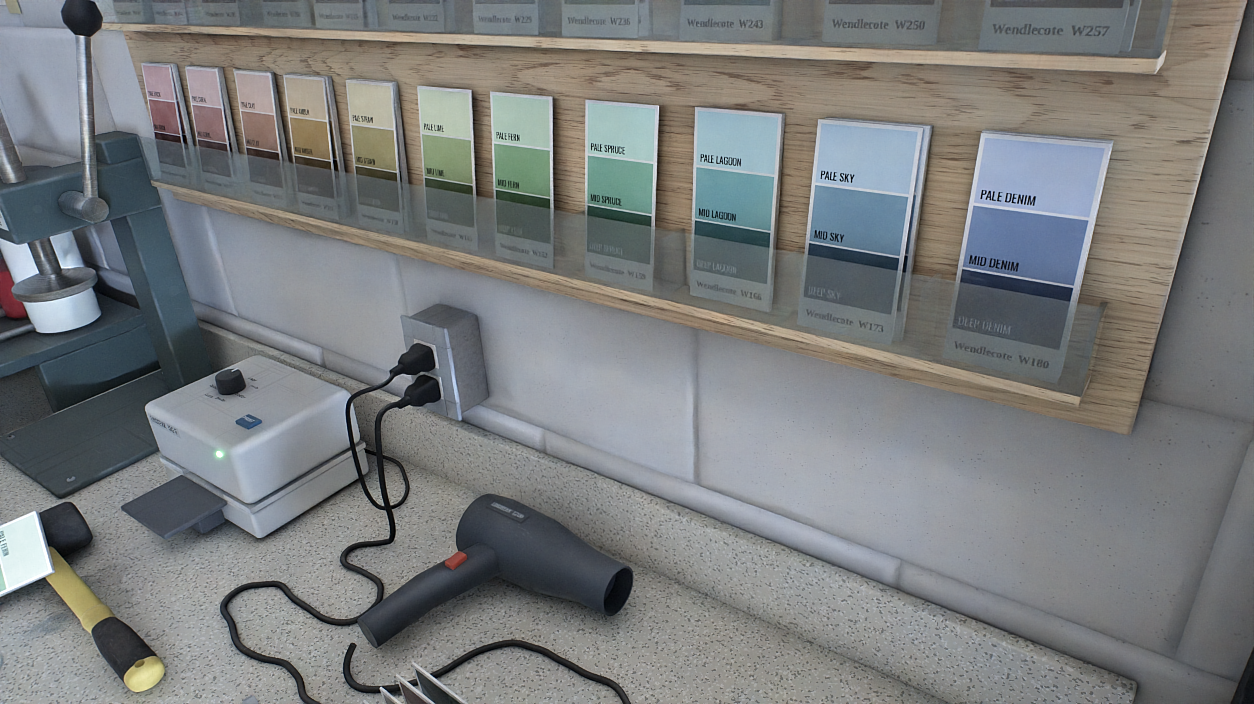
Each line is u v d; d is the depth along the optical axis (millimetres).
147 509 946
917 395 636
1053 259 507
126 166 1095
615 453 870
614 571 789
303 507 985
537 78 706
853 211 572
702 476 806
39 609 872
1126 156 477
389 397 1062
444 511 991
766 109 595
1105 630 622
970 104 514
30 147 1459
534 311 852
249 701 750
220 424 943
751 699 729
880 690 731
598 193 695
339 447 1009
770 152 598
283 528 976
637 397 814
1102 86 470
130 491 1058
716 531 799
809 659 766
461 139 770
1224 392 511
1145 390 537
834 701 723
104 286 1504
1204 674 594
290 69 900
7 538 878
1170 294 507
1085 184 485
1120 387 530
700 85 618
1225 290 489
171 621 848
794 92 578
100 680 783
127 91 1167
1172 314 510
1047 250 507
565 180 734
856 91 552
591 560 803
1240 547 541
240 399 993
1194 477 542
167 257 1171
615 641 797
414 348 889
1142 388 524
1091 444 573
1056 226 501
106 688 774
